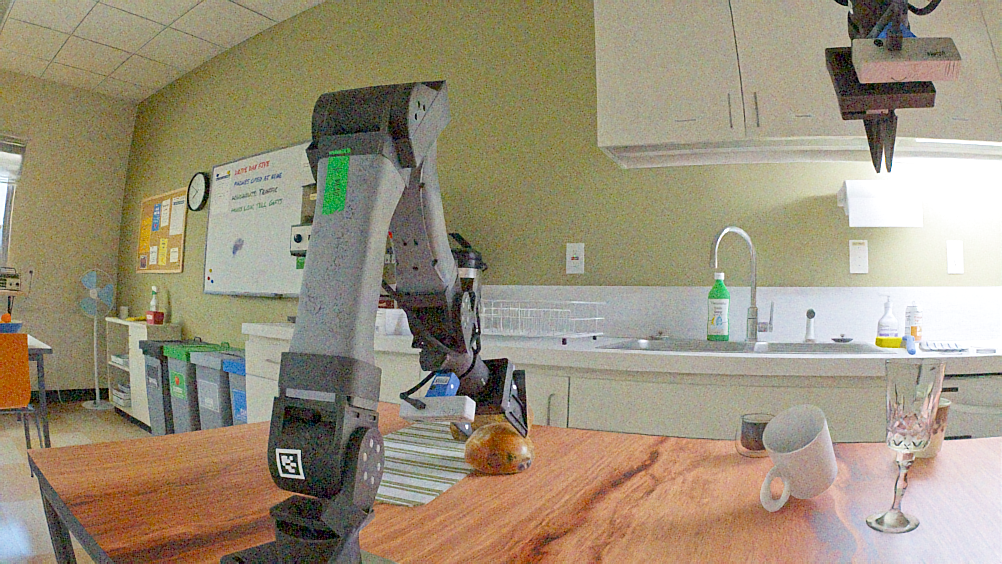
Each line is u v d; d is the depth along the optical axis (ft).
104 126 12.365
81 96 11.439
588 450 2.834
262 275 9.448
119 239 13.179
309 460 1.056
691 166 6.163
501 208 7.278
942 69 0.896
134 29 8.997
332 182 1.270
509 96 7.324
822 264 5.408
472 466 2.473
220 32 10.003
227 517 1.564
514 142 7.247
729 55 5.028
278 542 1.020
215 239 10.314
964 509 1.354
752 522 1.687
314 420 1.242
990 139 3.667
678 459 2.601
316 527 1.034
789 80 4.735
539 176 7.053
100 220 12.544
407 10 8.317
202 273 10.566
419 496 2.016
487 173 7.407
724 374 4.047
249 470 2.106
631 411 4.310
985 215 4.414
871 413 3.410
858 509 1.630
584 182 6.769
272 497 1.833
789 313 5.503
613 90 5.600
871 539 1.351
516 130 7.244
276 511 1.052
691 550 1.513
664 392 4.198
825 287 5.324
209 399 7.956
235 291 9.822
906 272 4.919
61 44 8.623
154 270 11.667
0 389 4.770
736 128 4.990
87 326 12.133
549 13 7.115
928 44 0.899
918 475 1.847
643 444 2.941
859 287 5.135
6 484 5.212
